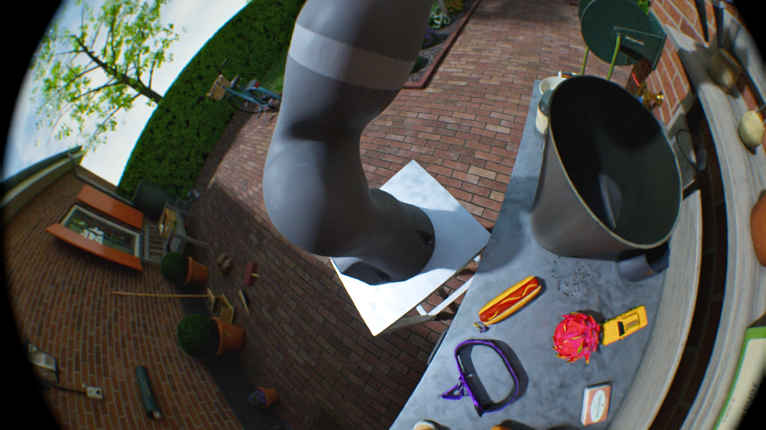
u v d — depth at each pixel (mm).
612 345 306
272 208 282
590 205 351
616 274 354
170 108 2901
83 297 613
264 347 1661
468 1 2434
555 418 297
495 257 484
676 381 144
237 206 2581
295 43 160
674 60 269
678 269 240
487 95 1698
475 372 410
